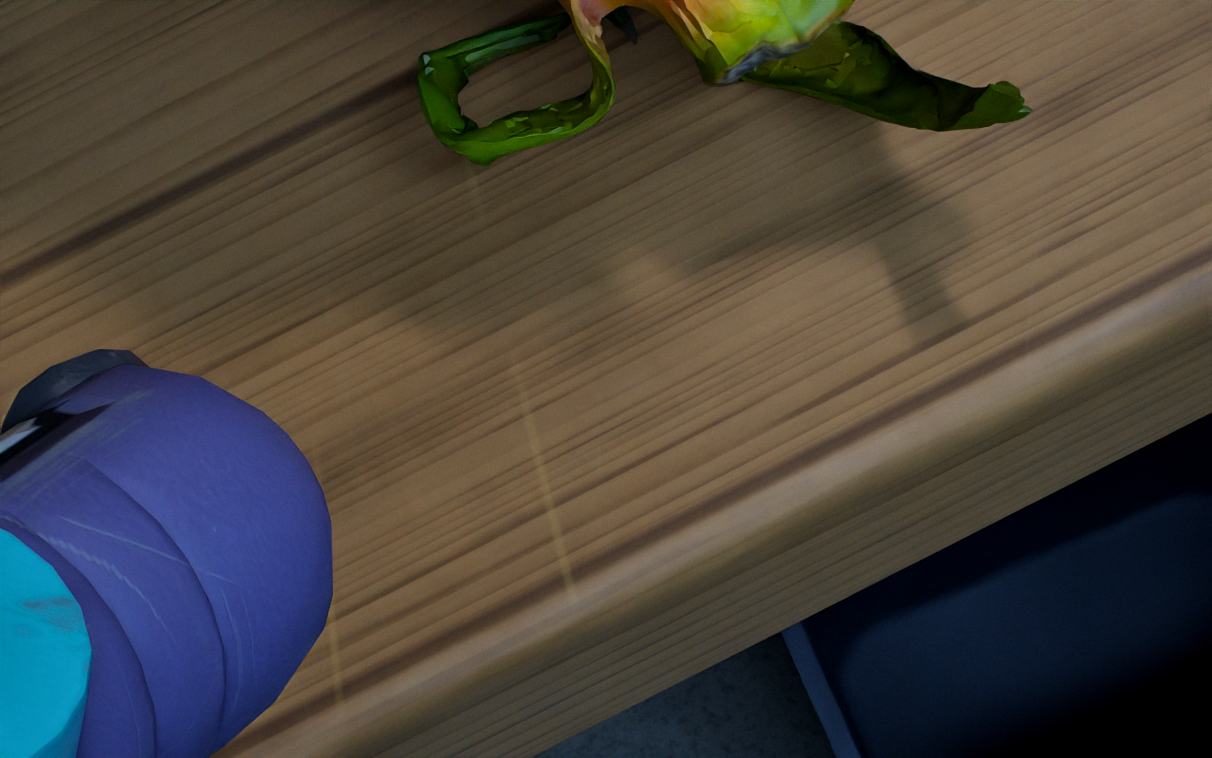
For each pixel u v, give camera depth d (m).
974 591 1.136
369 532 0.247
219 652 0.106
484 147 0.243
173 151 0.262
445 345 0.252
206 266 0.258
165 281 0.258
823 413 0.245
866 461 0.244
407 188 0.258
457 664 0.243
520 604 0.243
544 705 0.258
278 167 0.260
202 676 0.106
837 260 0.250
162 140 0.263
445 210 0.256
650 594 0.245
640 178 0.255
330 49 0.263
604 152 0.256
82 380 0.115
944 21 0.256
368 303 0.254
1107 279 0.246
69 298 0.258
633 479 0.246
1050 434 0.256
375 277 0.255
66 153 0.263
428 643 0.243
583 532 0.245
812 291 0.249
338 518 0.248
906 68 0.244
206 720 0.107
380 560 0.246
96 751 0.101
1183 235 0.247
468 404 0.250
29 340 0.257
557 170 0.256
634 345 0.250
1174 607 1.124
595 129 0.257
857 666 1.132
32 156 0.264
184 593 0.105
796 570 0.257
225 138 0.262
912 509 0.257
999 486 0.263
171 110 0.263
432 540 0.246
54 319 0.258
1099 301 0.246
